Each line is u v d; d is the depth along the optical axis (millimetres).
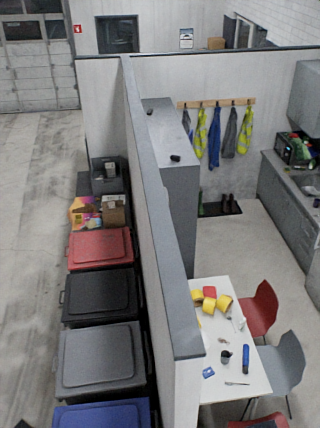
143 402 2485
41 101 8971
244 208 5776
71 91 8929
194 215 3643
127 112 3773
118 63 4428
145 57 4430
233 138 5096
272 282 4529
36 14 7851
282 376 3083
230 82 4768
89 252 3649
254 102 4962
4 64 8353
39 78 8643
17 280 4593
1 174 6686
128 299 3199
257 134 5289
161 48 8679
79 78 4468
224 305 3206
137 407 2459
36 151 7404
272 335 3924
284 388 2992
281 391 2972
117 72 4489
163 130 3898
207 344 3019
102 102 4686
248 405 3076
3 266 4793
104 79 4517
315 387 3466
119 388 2594
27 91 8782
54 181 6475
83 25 8153
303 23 5052
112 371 2640
